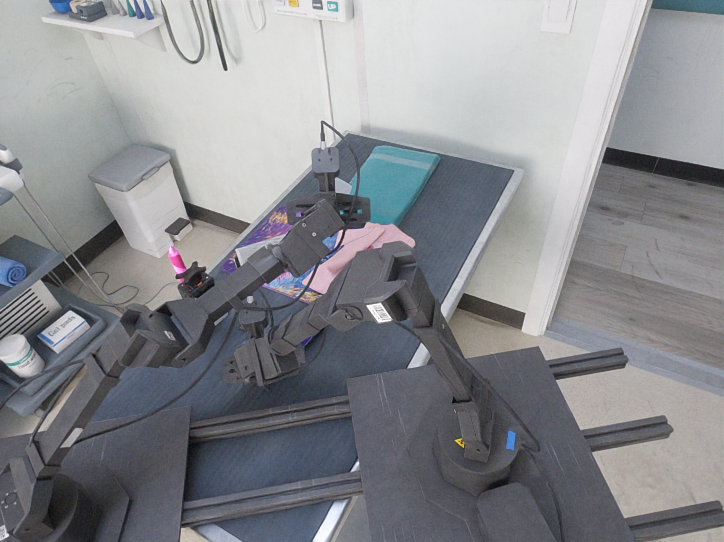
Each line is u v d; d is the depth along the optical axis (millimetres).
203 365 1053
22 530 678
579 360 967
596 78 1292
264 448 916
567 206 1578
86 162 2364
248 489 866
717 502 772
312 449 908
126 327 681
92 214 2475
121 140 2495
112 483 843
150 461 875
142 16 1860
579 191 1527
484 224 1300
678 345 1962
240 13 1706
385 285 554
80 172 2353
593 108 1345
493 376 945
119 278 2440
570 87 1352
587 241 2396
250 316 900
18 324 1916
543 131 1469
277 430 939
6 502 699
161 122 2315
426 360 1042
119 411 990
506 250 1832
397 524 776
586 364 956
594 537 745
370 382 954
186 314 730
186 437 902
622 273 2240
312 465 888
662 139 2594
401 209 1326
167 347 672
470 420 697
